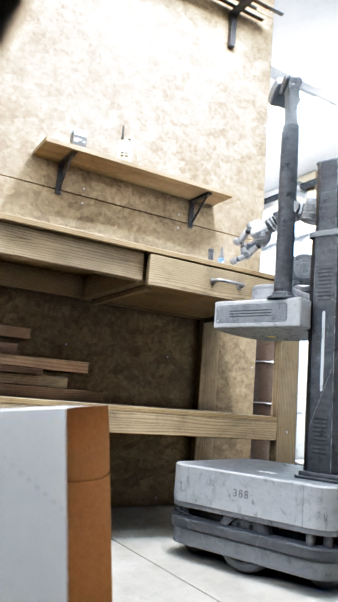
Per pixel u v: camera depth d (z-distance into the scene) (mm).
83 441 854
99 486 842
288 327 1557
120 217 2392
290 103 1680
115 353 2309
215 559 1588
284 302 1557
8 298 2116
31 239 1616
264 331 1675
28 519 490
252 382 2641
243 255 2059
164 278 1801
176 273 1826
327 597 1336
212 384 2474
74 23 2388
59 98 2313
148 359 2381
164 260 1809
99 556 823
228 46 2788
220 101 2738
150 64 2558
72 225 2278
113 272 1734
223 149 2713
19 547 486
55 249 1649
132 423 1709
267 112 2885
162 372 2408
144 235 2440
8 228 1587
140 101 2508
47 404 1586
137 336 2368
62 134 2302
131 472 2284
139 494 2290
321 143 4905
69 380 2198
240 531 1470
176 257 1832
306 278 1880
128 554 1568
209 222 2622
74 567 822
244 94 2820
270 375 2901
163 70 2590
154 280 1782
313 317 1571
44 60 2299
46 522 490
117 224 2381
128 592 1260
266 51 2930
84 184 2326
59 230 1640
